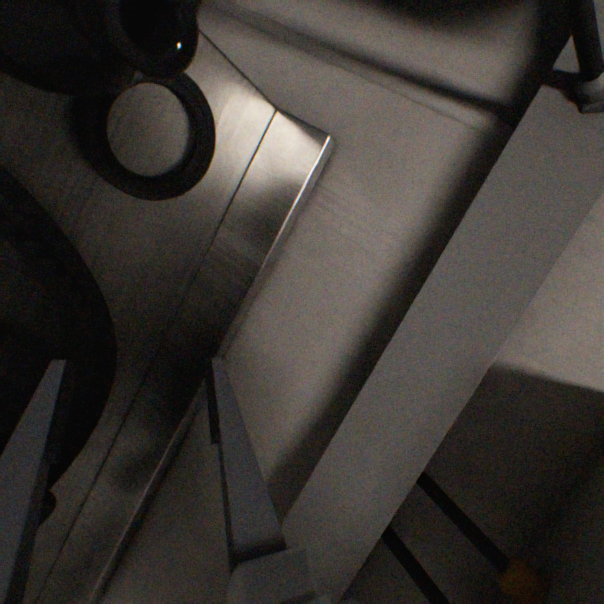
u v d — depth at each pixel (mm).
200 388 346
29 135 204
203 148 281
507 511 284
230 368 355
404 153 307
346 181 322
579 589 179
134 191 258
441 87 299
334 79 325
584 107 222
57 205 232
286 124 320
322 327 328
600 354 266
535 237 232
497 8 287
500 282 238
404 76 308
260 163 327
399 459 256
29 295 245
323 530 272
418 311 253
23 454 86
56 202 230
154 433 360
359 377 318
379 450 261
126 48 70
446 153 298
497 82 287
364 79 317
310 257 331
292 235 336
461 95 294
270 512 95
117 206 260
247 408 349
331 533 271
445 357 248
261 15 346
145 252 295
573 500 251
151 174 267
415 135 305
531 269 233
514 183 236
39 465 86
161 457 357
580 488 253
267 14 345
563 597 188
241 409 351
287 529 281
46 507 340
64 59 78
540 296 278
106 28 67
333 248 325
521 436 281
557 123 229
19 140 202
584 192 225
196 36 78
